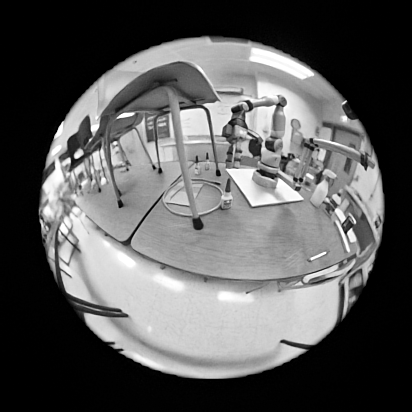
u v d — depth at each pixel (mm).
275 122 265
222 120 1902
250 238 258
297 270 169
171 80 81
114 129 275
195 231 276
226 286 696
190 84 123
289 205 366
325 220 288
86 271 403
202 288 683
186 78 91
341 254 137
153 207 363
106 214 306
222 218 313
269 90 873
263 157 401
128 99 91
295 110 996
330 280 101
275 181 412
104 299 300
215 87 1195
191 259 215
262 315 442
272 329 290
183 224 293
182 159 179
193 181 483
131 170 729
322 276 115
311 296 400
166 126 2126
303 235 248
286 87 604
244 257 219
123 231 255
